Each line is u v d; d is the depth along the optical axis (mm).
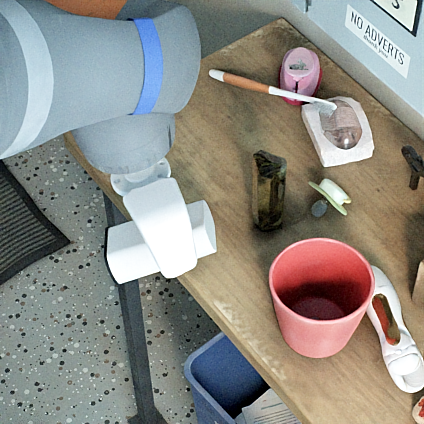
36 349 2065
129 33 873
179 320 2100
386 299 1123
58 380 2022
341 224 1242
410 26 794
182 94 950
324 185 1235
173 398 1995
